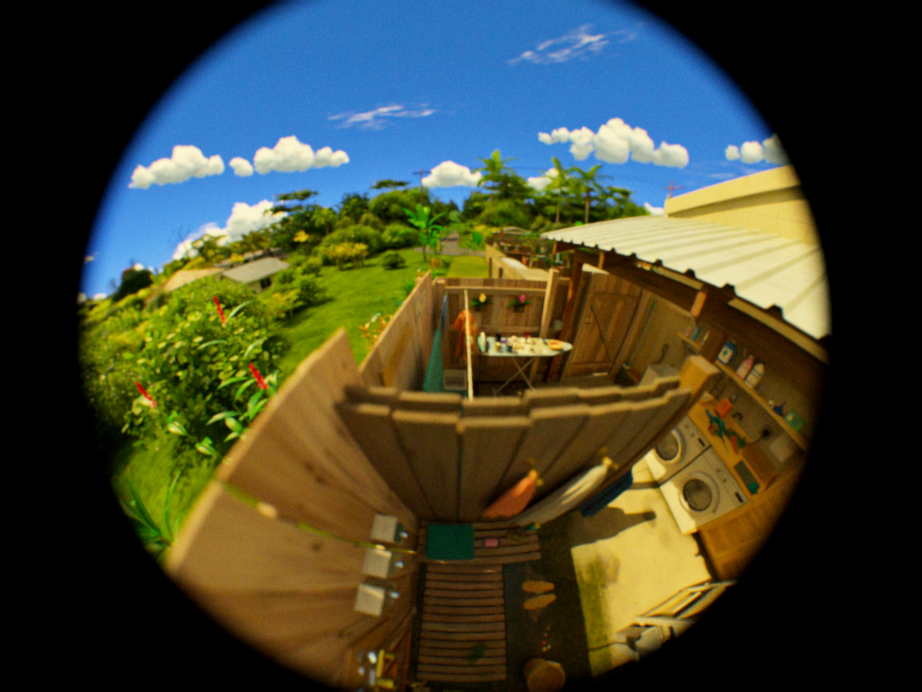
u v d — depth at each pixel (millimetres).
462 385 2886
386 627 261
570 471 535
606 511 1168
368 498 478
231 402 2019
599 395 411
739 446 562
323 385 358
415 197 35835
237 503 116
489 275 5093
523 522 790
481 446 422
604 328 2444
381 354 690
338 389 413
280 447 221
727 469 526
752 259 339
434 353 1164
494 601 676
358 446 466
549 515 721
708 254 555
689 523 632
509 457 454
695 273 495
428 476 542
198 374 1248
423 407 439
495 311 2444
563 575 767
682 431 1110
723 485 500
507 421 380
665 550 609
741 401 738
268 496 169
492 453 441
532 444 419
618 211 26072
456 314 2486
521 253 11348
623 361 2777
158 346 915
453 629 495
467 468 494
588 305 2197
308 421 299
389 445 443
